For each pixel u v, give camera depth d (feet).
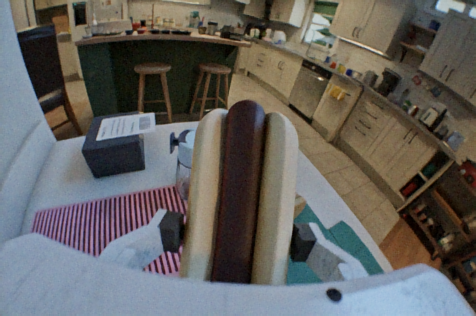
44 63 2.342
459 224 2.908
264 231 0.277
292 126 0.281
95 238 0.668
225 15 9.957
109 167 0.906
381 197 5.423
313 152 6.380
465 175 2.895
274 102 9.273
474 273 2.425
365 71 6.209
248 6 9.170
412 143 4.223
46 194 0.723
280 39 8.976
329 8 6.633
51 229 0.604
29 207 0.627
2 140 0.499
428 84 3.609
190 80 5.566
